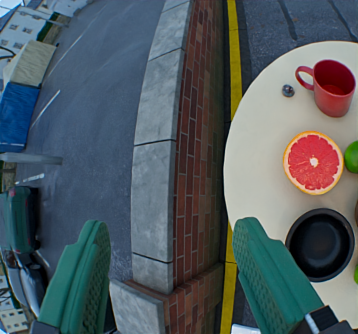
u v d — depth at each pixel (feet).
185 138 3.623
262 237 0.314
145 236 3.399
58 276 0.192
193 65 3.642
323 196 1.110
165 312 2.977
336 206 1.068
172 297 3.152
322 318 0.168
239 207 1.382
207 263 4.608
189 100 3.638
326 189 0.983
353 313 0.947
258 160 1.313
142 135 3.429
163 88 3.216
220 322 5.010
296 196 1.197
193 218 4.002
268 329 0.236
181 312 3.390
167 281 3.200
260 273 0.261
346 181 1.031
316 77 0.917
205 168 4.322
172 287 3.311
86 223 0.305
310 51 1.055
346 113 0.986
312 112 1.115
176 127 3.228
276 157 1.254
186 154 3.685
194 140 3.890
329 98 0.833
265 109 1.273
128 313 3.011
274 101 1.238
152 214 3.306
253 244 0.303
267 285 0.238
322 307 0.182
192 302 3.727
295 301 0.202
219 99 4.780
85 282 0.202
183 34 3.054
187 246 3.854
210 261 4.737
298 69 0.909
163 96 3.209
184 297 3.472
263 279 0.251
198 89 3.889
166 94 3.177
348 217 1.026
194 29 3.507
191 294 3.685
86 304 0.200
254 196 1.331
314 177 1.016
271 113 1.254
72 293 0.178
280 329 0.204
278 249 0.287
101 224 0.317
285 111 1.206
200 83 3.941
